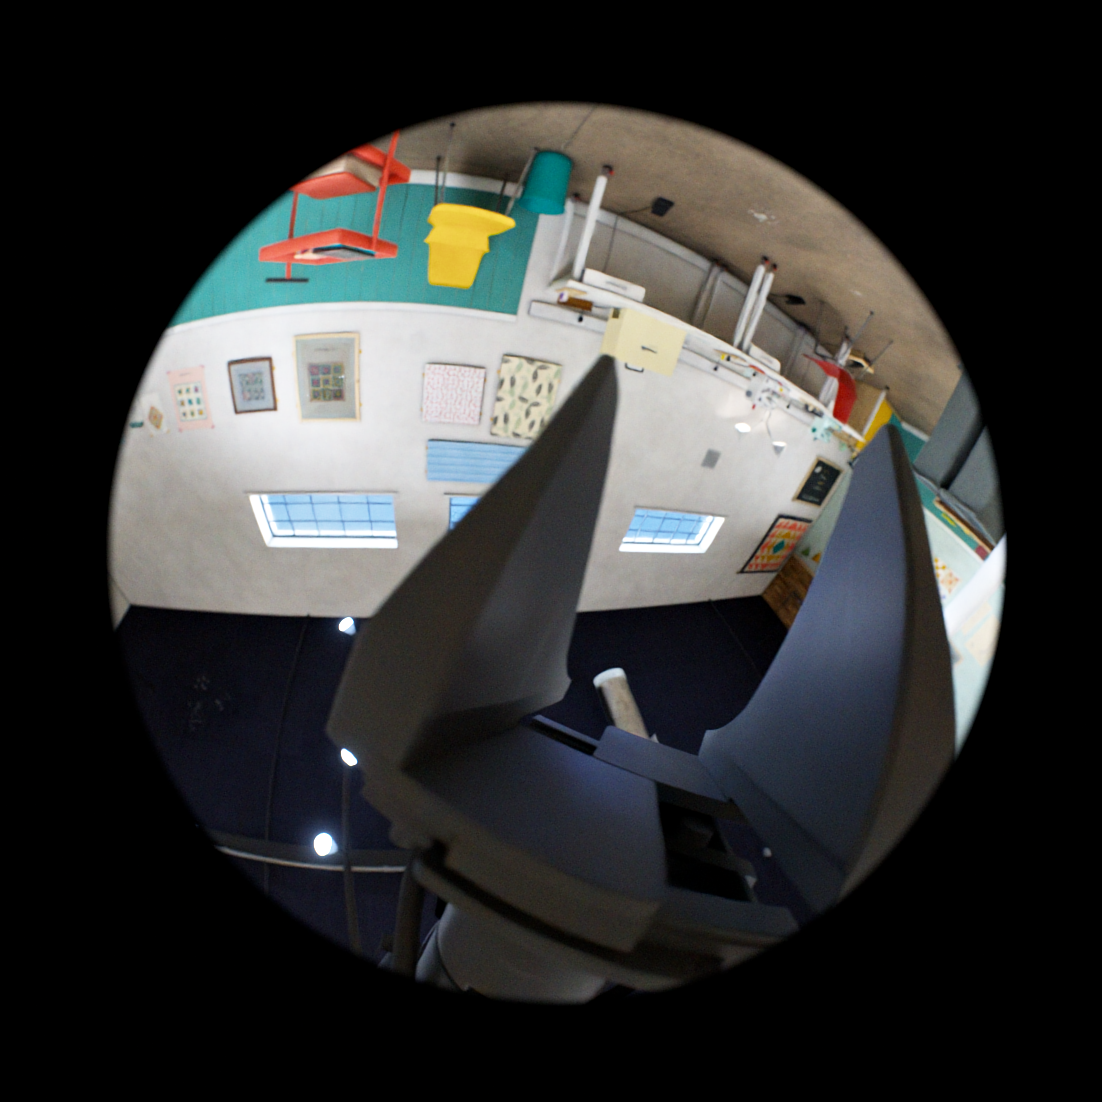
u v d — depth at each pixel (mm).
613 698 2490
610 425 62
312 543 2599
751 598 5539
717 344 1671
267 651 2604
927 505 2624
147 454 1333
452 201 1196
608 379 54
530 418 2371
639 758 84
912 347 1085
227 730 1818
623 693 2509
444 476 2507
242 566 2421
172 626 2197
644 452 2875
